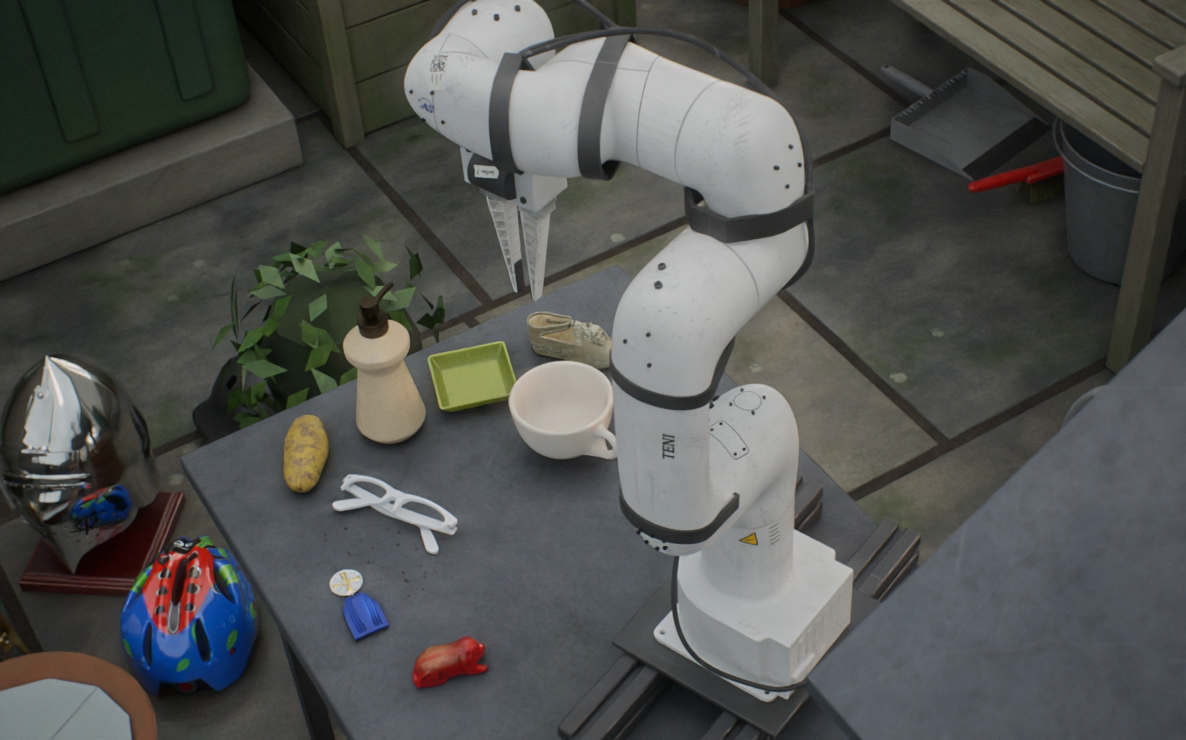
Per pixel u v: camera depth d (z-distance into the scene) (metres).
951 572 0.757
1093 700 0.703
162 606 2.510
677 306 1.197
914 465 2.821
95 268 3.285
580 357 1.906
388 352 1.761
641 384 1.233
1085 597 0.724
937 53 3.675
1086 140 3.138
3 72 3.092
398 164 3.479
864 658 0.757
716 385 1.247
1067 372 2.958
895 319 3.076
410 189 3.418
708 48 1.230
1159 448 0.739
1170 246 3.039
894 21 3.772
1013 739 0.711
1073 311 3.069
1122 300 2.851
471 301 3.165
